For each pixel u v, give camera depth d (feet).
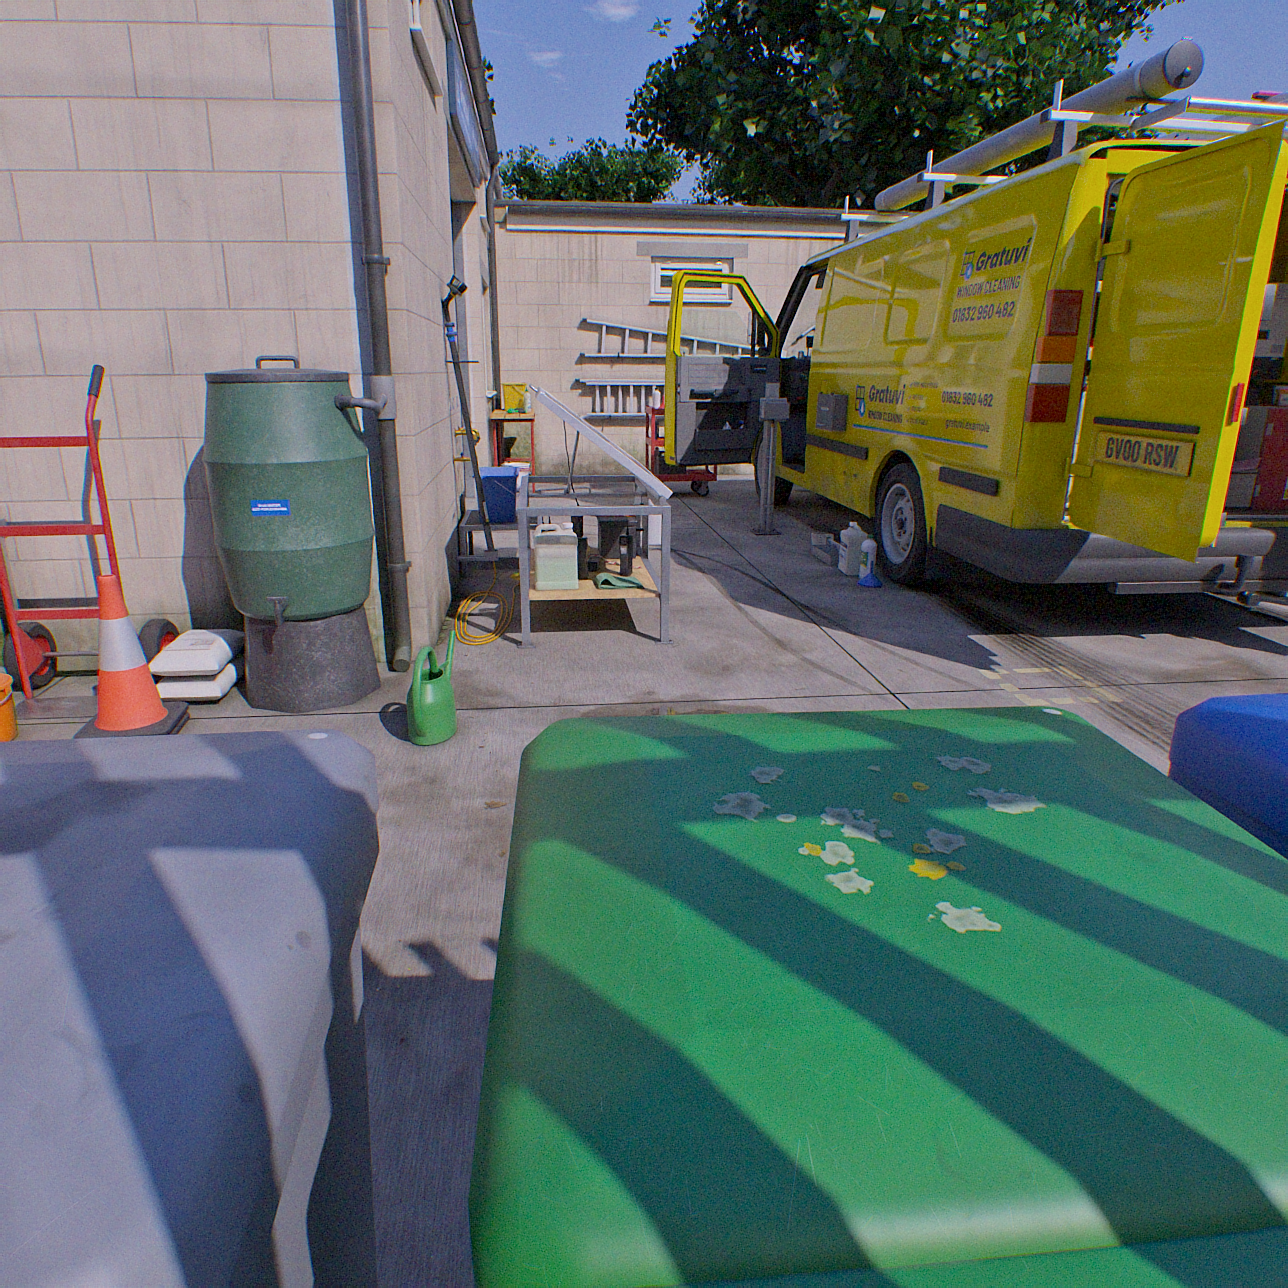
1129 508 10.260
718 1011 1.191
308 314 10.134
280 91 9.404
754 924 1.381
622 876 1.533
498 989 1.368
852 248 18.148
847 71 39.071
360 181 9.512
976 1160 0.999
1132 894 1.458
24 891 1.444
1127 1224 0.960
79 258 9.673
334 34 9.296
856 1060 1.118
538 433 31.161
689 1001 1.210
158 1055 1.140
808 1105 1.060
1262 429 12.468
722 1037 1.147
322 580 9.473
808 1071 1.103
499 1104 1.125
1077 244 10.598
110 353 10.013
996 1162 0.997
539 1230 0.939
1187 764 2.404
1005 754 1.998
